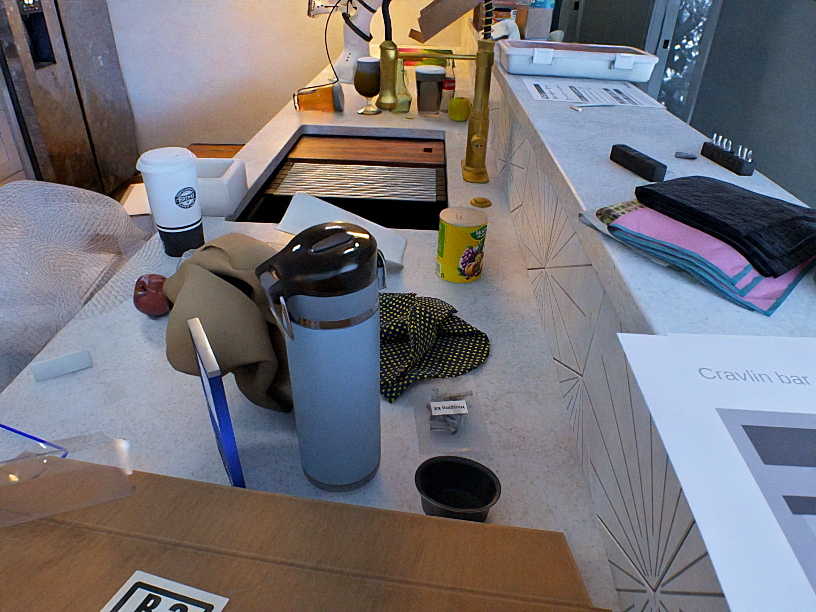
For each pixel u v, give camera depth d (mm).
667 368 290
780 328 330
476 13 1842
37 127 2630
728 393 273
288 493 519
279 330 575
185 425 589
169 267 882
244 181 1130
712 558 194
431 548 420
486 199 1144
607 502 479
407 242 983
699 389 275
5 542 392
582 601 381
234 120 3582
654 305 348
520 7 1695
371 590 381
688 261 375
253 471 540
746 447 242
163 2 3196
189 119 3588
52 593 354
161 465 541
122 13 3236
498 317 787
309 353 422
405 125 1666
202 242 928
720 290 359
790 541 200
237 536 419
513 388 658
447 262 851
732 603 180
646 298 355
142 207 2125
